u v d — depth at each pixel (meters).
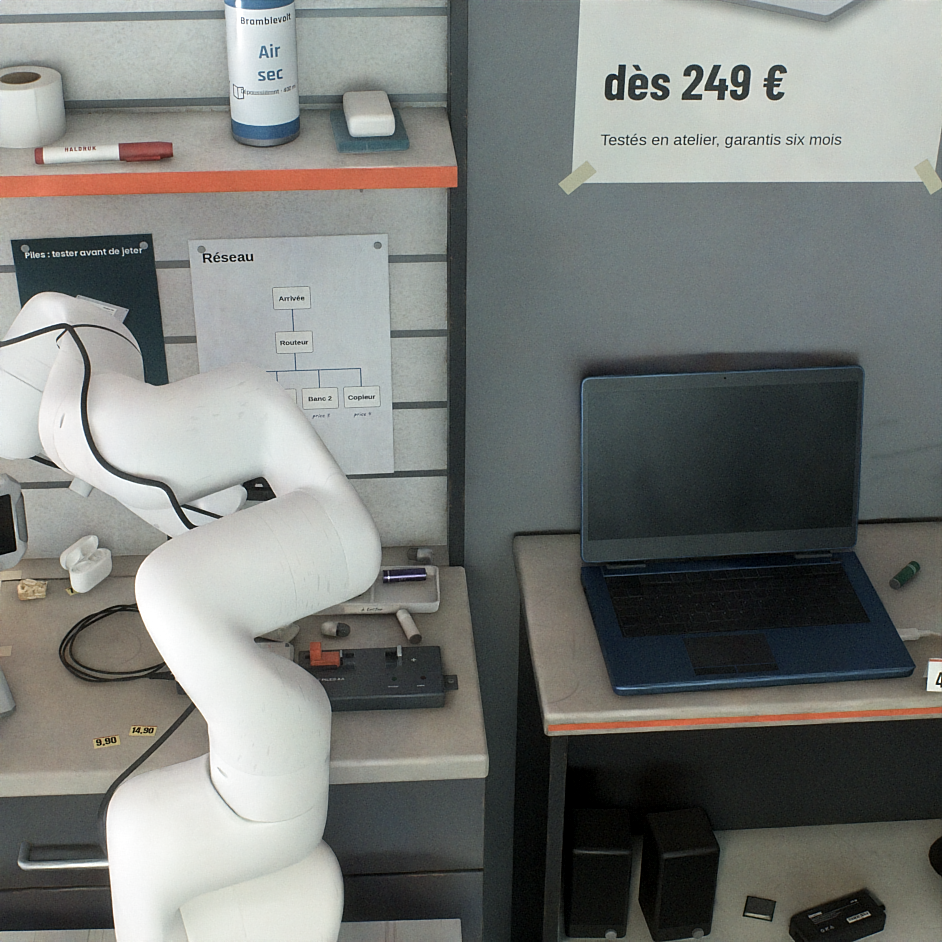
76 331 1.334
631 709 1.797
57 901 1.801
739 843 2.318
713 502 1.983
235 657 1.122
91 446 1.194
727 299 1.958
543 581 1.997
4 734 1.750
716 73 1.818
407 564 2.024
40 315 1.404
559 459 2.049
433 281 1.886
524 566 2.023
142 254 1.842
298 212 1.833
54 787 1.707
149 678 1.809
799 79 1.828
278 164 1.637
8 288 1.851
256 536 1.157
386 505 2.027
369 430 1.973
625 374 1.997
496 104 1.820
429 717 1.782
